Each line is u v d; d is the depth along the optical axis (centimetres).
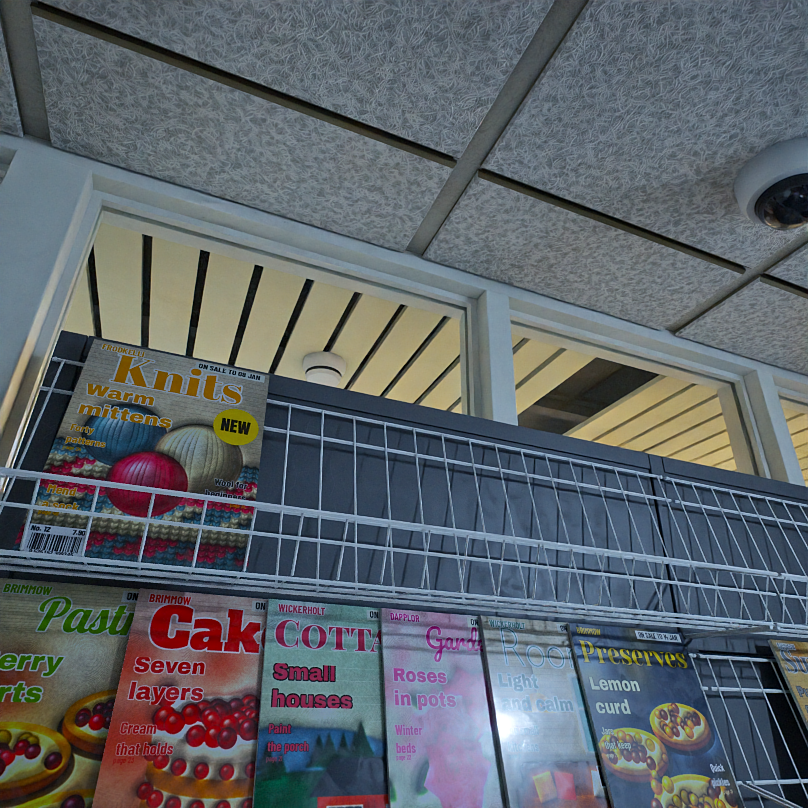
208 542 59.8
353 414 82.2
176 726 54.9
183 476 63.3
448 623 72.4
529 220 96.7
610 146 83.5
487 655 71.2
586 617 74.4
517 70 75.1
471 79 75.0
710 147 83.3
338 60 73.1
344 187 91.1
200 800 52.3
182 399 69.2
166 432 65.7
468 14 67.9
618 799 66.4
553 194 91.9
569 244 101.5
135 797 50.5
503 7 67.2
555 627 77.9
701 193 90.7
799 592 102.1
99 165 87.8
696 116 78.9
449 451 85.9
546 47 72.4
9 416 71.7
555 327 117.4
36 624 56.0
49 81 76.3
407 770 60.1
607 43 70.5
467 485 84.6
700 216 95.0
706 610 92.3
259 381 75.3
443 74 74.5
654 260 104.7
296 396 79.4
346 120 81.7
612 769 68.4
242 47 71.9
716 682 84.3
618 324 120.2
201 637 60.5
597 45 70.7
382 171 88.2
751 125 80.0
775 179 81.7
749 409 131.2
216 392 71.7
